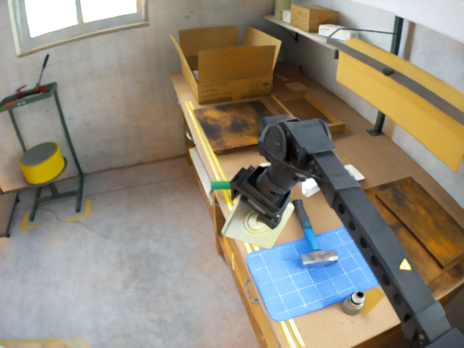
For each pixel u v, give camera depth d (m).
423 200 0.962
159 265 1.764
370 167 1.192
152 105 2.270
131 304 1.543
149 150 2.514
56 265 1.712
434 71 0.995
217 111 1.493
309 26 1.439
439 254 0.755
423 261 0.760
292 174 0.503
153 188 2.313
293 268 0.828
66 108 2.041
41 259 1.737
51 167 1.906
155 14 1.826
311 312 0.718
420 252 0.787
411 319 0.241
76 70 1.890
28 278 1.604
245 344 1.375
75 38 1.729
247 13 2.004
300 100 1.667
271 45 1.480
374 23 1.244
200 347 1.360
